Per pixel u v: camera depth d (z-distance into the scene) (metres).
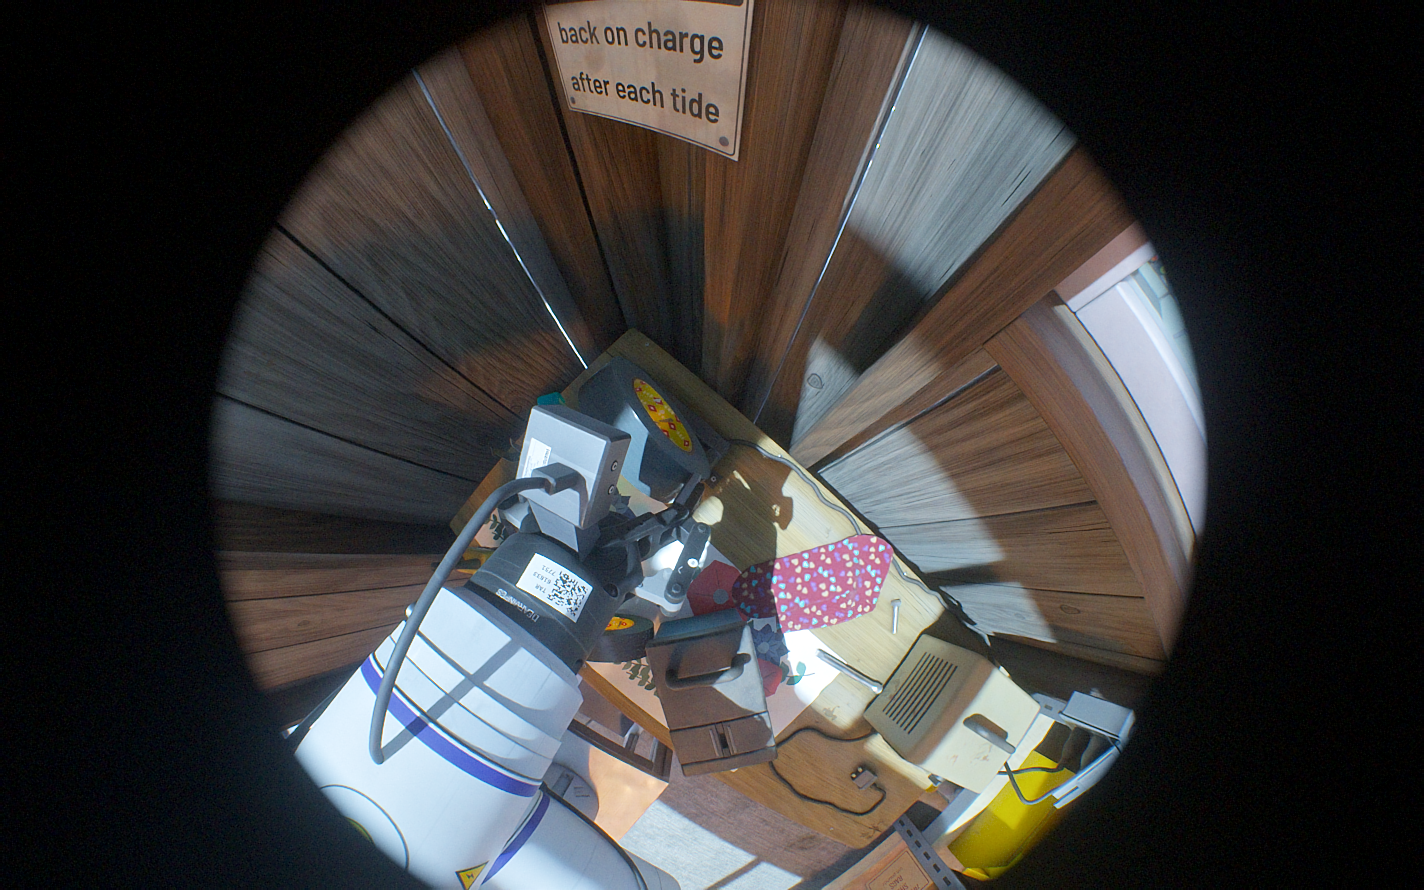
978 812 0.347
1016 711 0.322
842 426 0.376
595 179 0.286
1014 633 0.542
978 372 0.263
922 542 0.627
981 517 0.418
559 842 0.132
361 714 0.067
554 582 0.149
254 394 0.174
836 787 0.451
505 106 0.177
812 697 0.489
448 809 0.062
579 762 0.511
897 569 0.525
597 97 0.170
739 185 0.196
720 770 0.346
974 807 0.351
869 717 0.451
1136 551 0.128
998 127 0.094
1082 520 0.245
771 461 0.561
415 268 0.285
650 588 0.193
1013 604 0.479
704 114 0.149
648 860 1.052
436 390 0.452
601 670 0.492
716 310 0.372
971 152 0.121
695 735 0.357
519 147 0.232
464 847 0.059
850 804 0.441
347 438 0.338
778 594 0.512
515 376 0.603
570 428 0.136
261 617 0.268
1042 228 0.084
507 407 0.713
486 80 0.150
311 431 0.273
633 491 0.548
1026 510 0.323
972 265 0.131
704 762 0.349
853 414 0.341
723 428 0.570
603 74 0.145
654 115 0.167
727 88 0.123
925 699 0.378
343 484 0.368
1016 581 0.429
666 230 0.439
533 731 0.104
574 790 0.461
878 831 0.422
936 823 0.374
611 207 0.332
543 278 0.481
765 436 0.569
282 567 0.238
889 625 0.513
